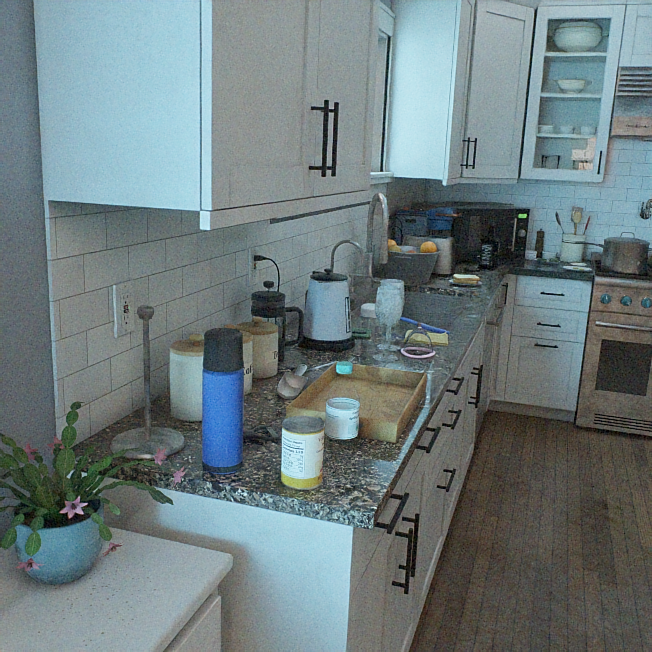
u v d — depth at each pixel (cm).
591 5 391.7
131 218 151.7
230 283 201.8
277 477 131.6
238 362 128.3
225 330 129.7
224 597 132.9
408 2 337.3
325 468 136.2
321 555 124.5
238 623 133.2
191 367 153.2
